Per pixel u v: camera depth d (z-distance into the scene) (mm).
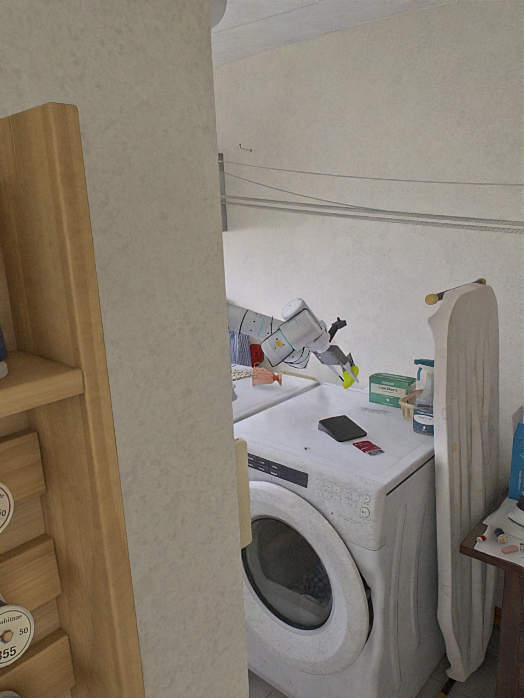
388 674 1728
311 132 2390
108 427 311
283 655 1840
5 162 303
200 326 470
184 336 458
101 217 385
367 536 1558
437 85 1993
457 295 1664
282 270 2663
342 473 1619
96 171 377
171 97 417
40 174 281
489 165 1932
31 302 318
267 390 2382
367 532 1558
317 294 2552
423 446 1777
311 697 1859
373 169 2231
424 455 1720
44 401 280
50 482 354
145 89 398
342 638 1638
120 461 425
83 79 362
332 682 1775
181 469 475
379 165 2210
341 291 2460
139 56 391
